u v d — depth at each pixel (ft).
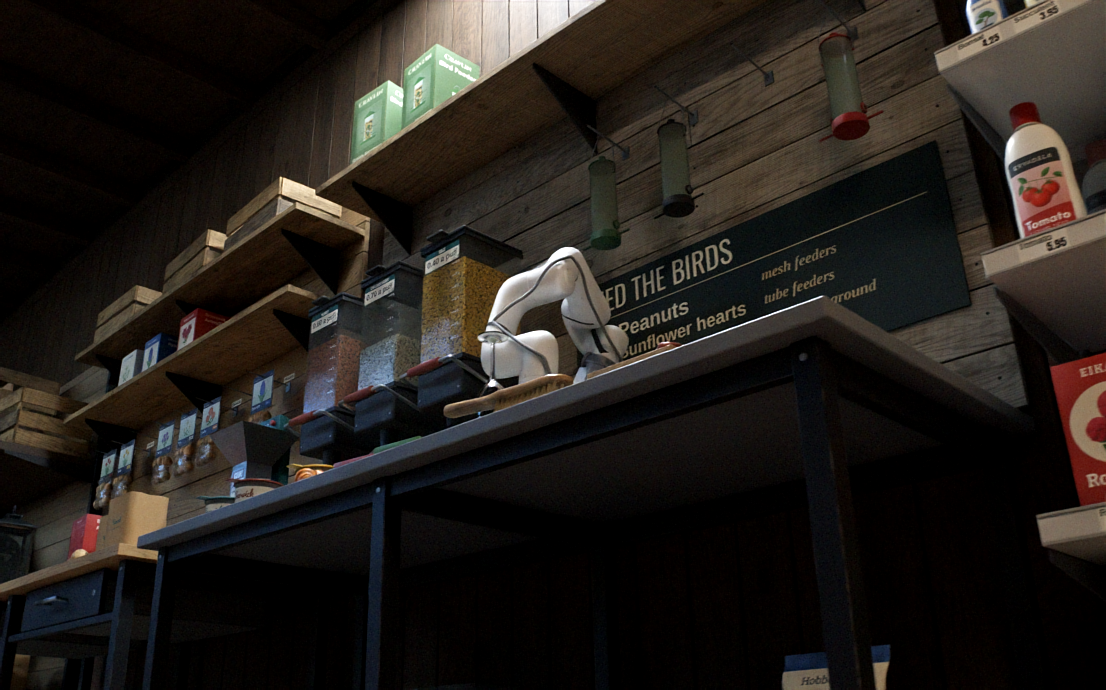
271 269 11.971
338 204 10.625
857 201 6.713
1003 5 5.009
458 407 5.799
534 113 9.208
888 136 6.713
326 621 9.574
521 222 9.304
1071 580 5.189
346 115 12.601
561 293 7.049
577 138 9.066
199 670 11.404
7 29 13.629
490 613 8.258
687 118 8.134
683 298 7.588
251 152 14.420
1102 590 4.387
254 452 9.873
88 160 16.704
